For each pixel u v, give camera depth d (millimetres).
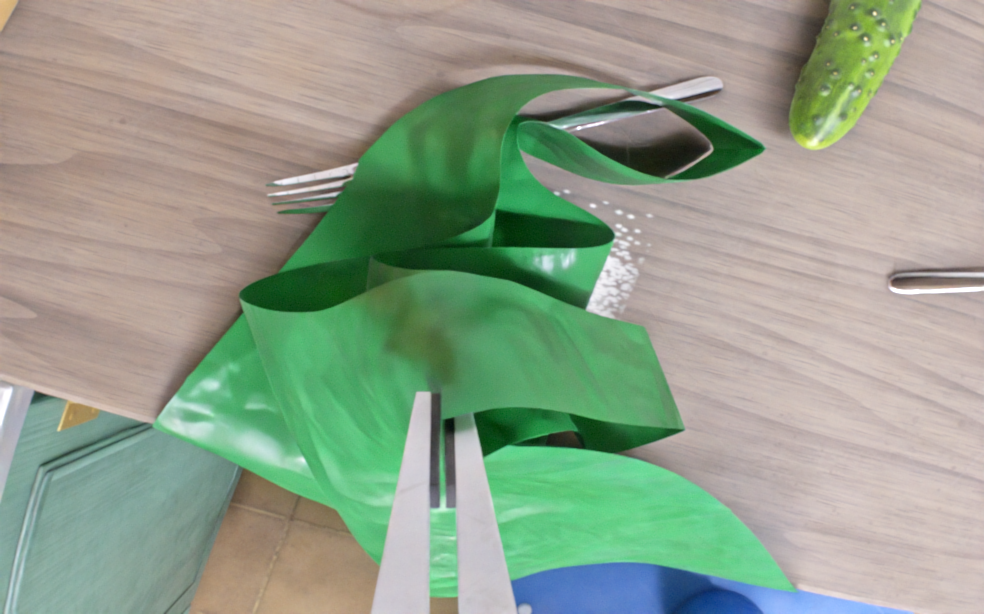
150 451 631
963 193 351
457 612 1176
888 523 354
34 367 343
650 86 347
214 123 343
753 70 348
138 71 341
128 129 342
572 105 346
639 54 347
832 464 352
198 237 344
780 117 349
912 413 353
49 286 342
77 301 343
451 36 344
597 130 347
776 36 348
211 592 1167
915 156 350
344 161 344
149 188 343
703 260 349
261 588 1168
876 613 1179
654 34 347
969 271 352
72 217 342
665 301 349
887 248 351
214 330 345
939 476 354
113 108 342
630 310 349
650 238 348
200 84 342
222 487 962
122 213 343
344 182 340
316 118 344
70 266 343
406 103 345
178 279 344
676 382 350
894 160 350
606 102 347
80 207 342
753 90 348
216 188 343
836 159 350
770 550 353
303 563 1169
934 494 354
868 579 354
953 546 355
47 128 341
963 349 353
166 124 342
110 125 342
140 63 341
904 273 348
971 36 350
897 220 351
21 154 341
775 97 348
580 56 346
